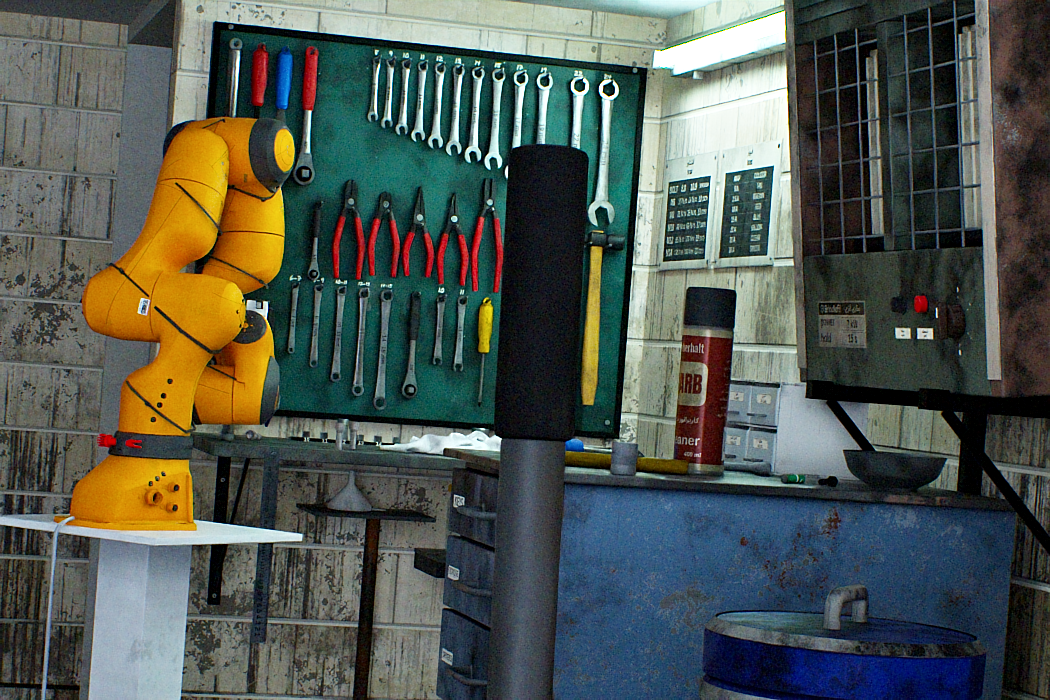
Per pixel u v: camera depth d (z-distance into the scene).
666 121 4.718
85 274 5.480
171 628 3.781
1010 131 2.738
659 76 4.757
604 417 4.730
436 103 4.618
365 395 4.611
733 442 3.409
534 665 1.078
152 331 3.754
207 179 3.823
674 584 2.940
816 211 3.312
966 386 2.834
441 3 4.644
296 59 4.559
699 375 3.100
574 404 1.093
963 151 3.025
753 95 4.256
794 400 3.281
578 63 4.689
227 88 4.505
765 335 4.116
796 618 2.452
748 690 2.329
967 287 2.817
